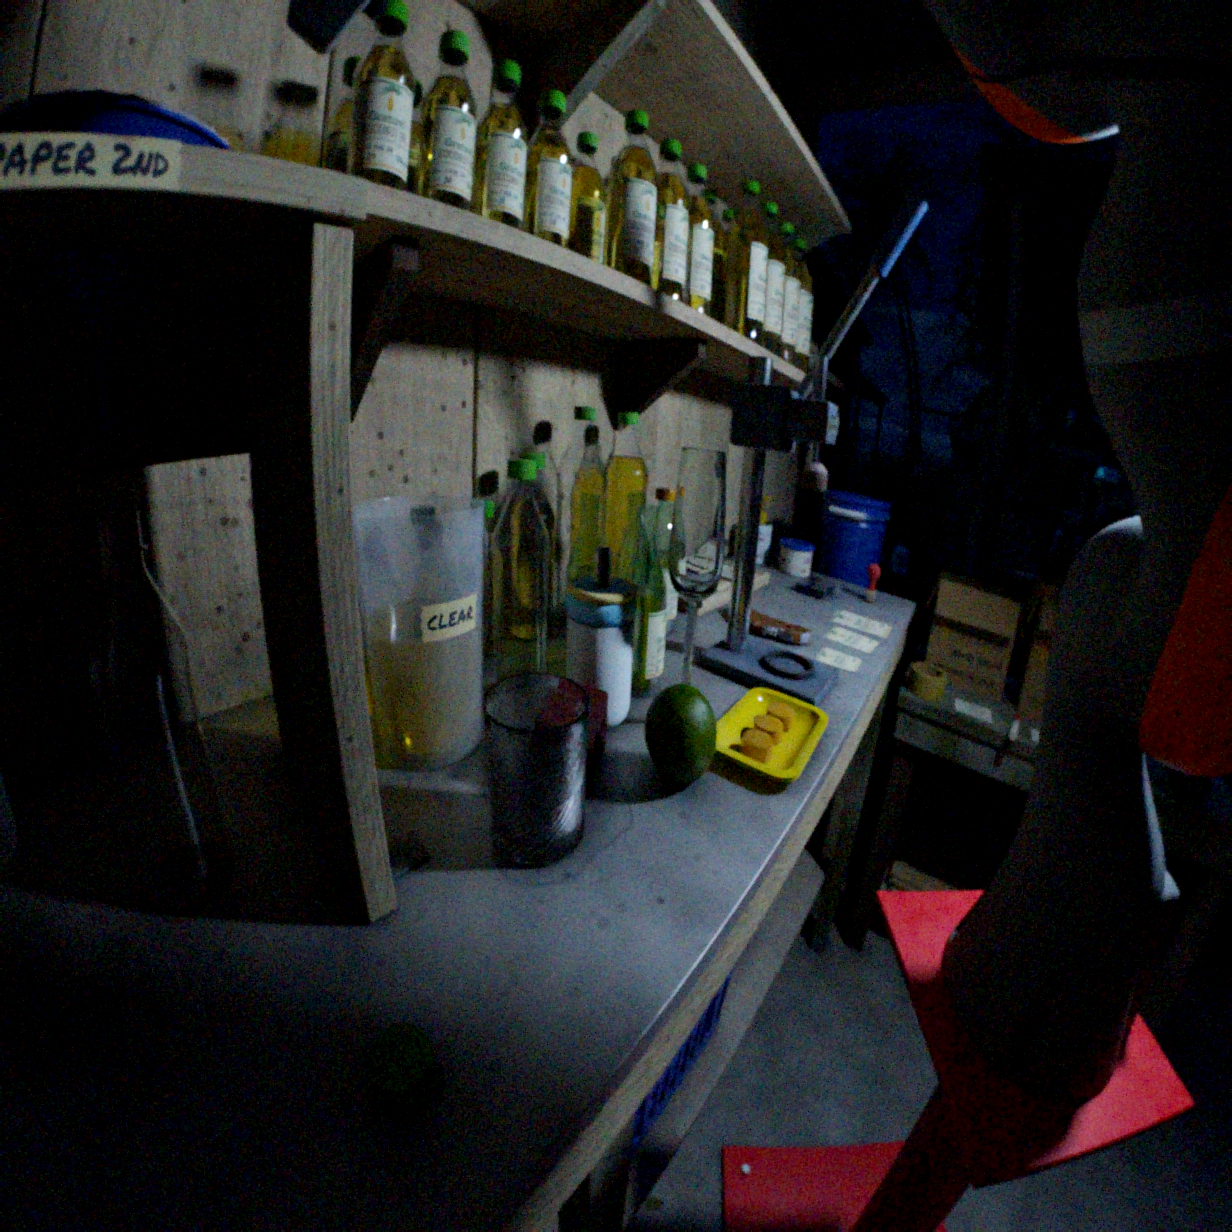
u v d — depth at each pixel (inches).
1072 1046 12.38
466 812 15.42
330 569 8.92
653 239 24.45
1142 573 10.97
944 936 20.29
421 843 13.73
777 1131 36.84
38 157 3.04
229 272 8.80
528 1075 8.60
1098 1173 26.49
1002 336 146.22
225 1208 4.96
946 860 55.29
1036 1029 13.70
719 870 14.23
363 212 7.59
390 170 13.33
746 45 39.50
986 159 70.92
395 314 16.63
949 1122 18.00
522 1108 8.01
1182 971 28.68
